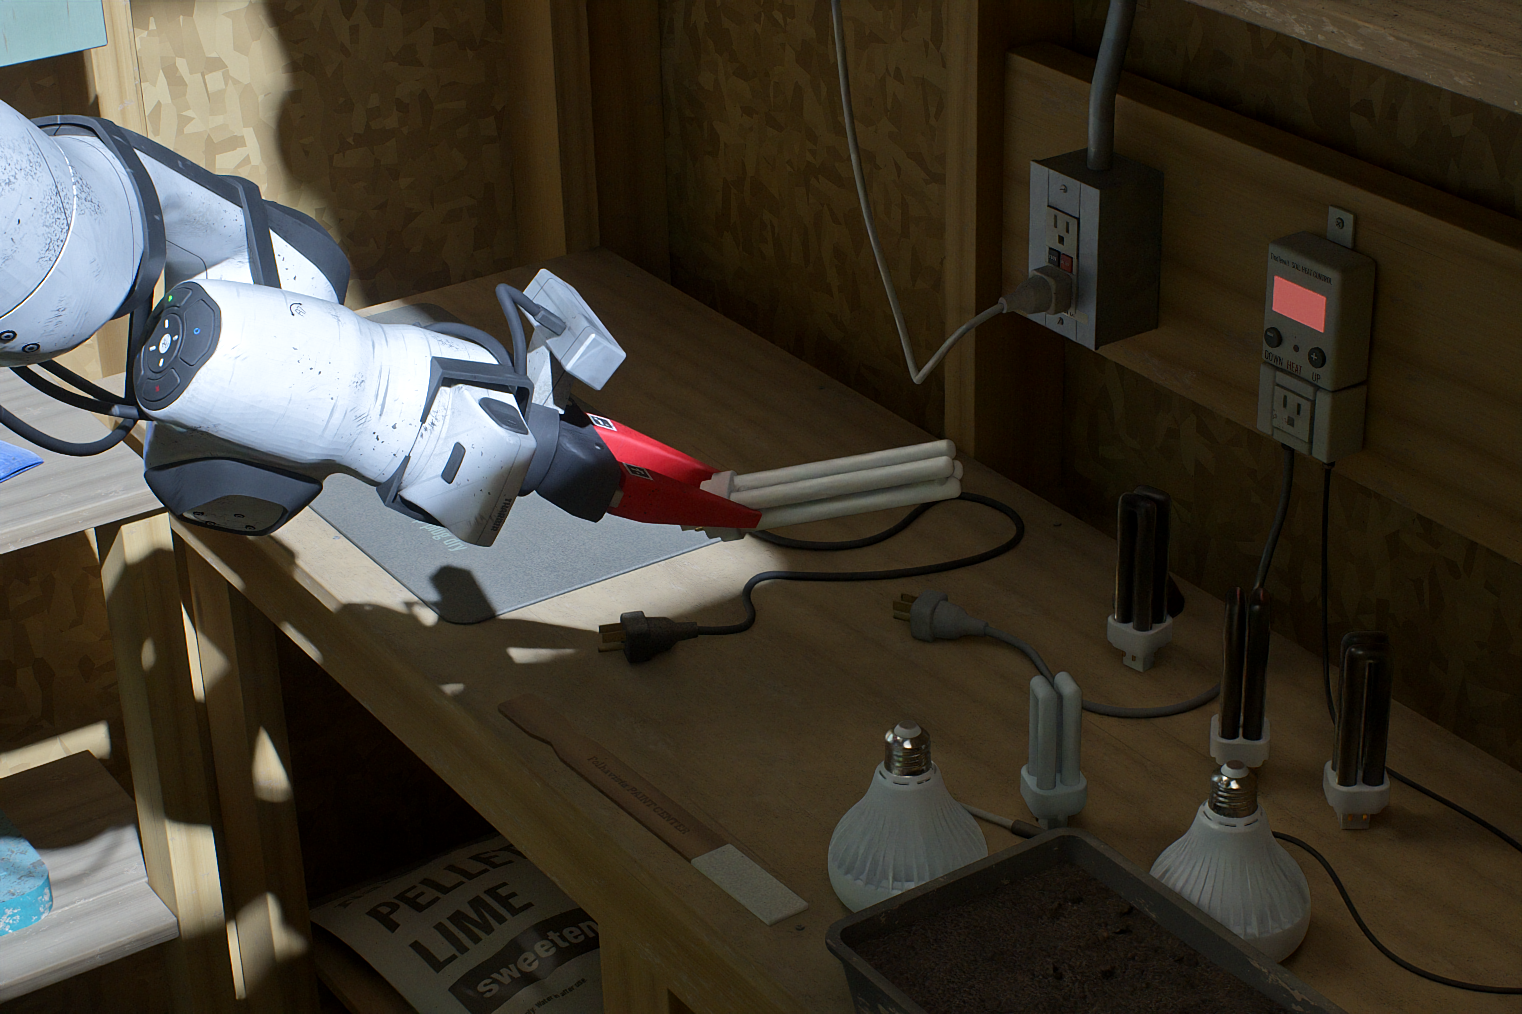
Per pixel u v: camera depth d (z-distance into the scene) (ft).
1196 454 6.727
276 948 8.238
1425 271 5.605
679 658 6.149
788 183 7.939
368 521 6.753
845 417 7.236
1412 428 5.763
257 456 4.708
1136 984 4.853
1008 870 5.121
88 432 6.964
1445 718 6.243
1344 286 5.669
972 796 5.626
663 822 5.549
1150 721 5.864
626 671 6.104
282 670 8.635
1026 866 5.144
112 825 7.632
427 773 9.110
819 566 6.514
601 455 4.891
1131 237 6.216
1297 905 5.043
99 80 7.265
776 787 5.674
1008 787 5.652
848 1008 5.017
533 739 5.863
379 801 9.040
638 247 8.551
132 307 4.480
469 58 8.207
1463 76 3.978
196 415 4.583
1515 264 5.396
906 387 7.718
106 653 8.255
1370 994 5.015
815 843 5.490
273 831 8.073
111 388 7.517
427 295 8.042
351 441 4.689
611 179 8.401
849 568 6.501
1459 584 6.085
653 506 4.961
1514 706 6.047
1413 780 5.637
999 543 6.593
